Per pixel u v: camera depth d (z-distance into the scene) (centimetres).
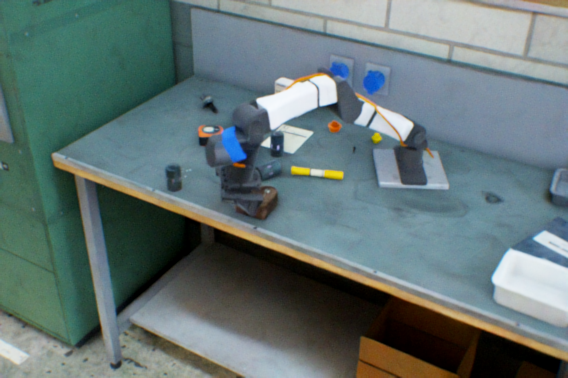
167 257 279.0
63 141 206.1
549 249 153.8
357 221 164.9
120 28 213.3
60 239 218.2
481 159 191.7
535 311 136.1
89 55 204.9
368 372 202.0
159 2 226.1
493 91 184.9
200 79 235.6
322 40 205.2
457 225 164.2
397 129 171.4
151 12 224.0
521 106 182.9
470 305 140.2
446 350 210.5
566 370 138.2
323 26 205.0
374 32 197.2
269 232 160.3
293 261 261.3
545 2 167.5
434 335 232.1
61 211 214.4
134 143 196.0
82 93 207.1
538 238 157.3
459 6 180.6
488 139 192.5
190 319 236.6
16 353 245.4
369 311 241.6
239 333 231.3
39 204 206.8
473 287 145.0
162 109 215.1
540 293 143.1
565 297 142.2
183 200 171.2
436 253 154.7
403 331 216.2
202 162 187.5
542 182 181.8
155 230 265.2
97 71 210.0
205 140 193.5
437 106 195.8
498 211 169.7
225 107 217.2
